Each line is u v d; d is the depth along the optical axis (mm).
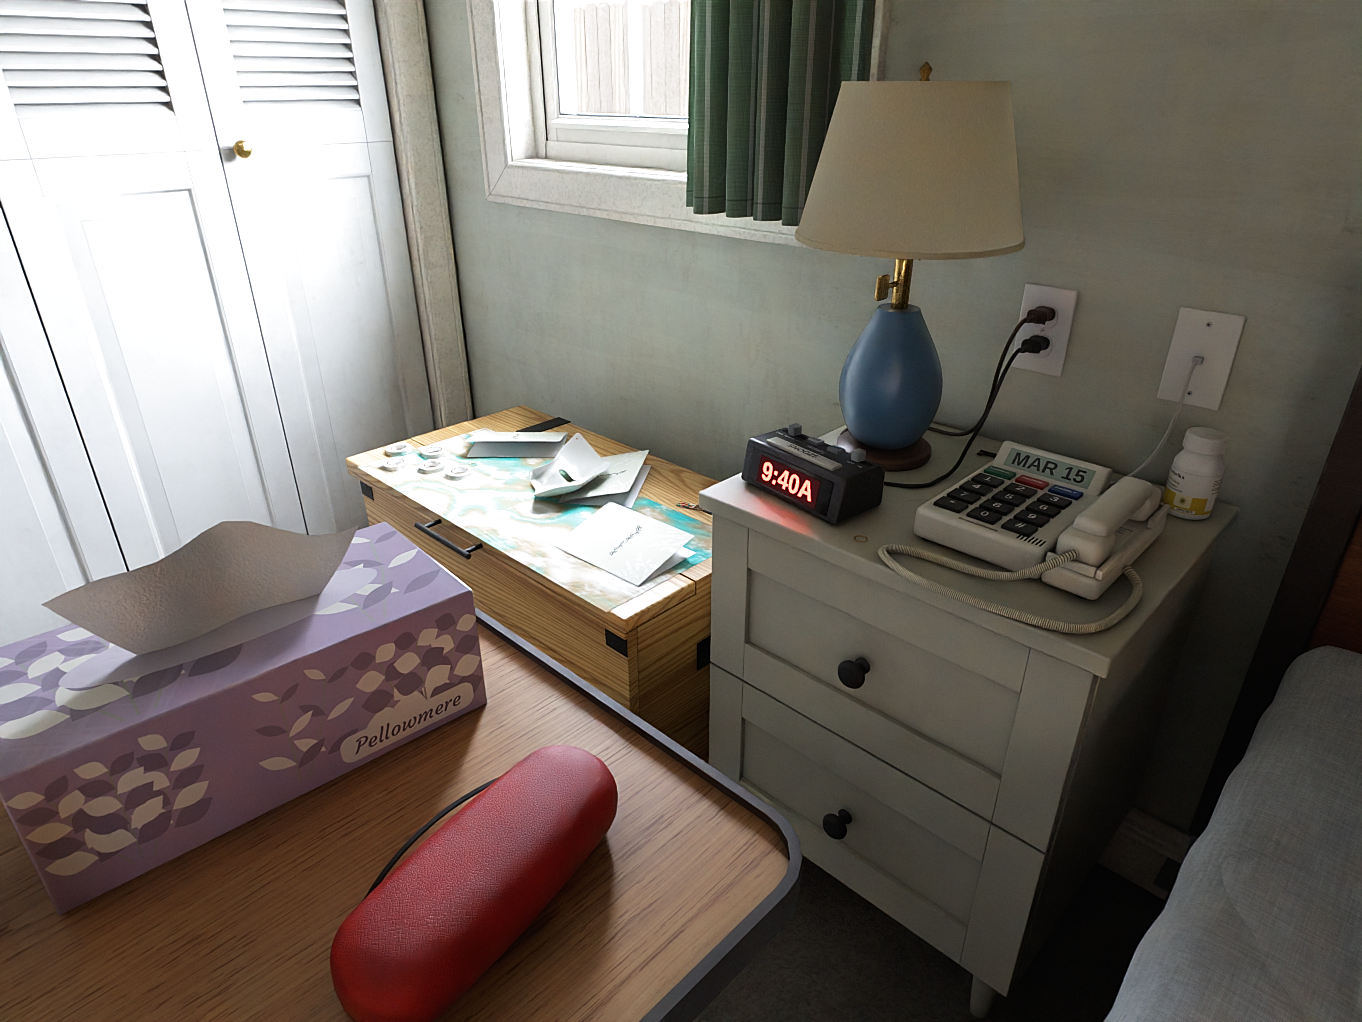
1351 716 783
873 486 985
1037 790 861
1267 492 1009
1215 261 969
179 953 383
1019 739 856
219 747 425
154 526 1793
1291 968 558
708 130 1224
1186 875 650
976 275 1170
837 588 962
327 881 417
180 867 425
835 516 963
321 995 365
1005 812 899
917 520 932
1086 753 862
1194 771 1185
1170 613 962
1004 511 909
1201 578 1045
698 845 436
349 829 446
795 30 1068
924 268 1220
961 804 939
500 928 364
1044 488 968
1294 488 988
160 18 1525
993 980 994
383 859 429
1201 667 1131
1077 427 1141
